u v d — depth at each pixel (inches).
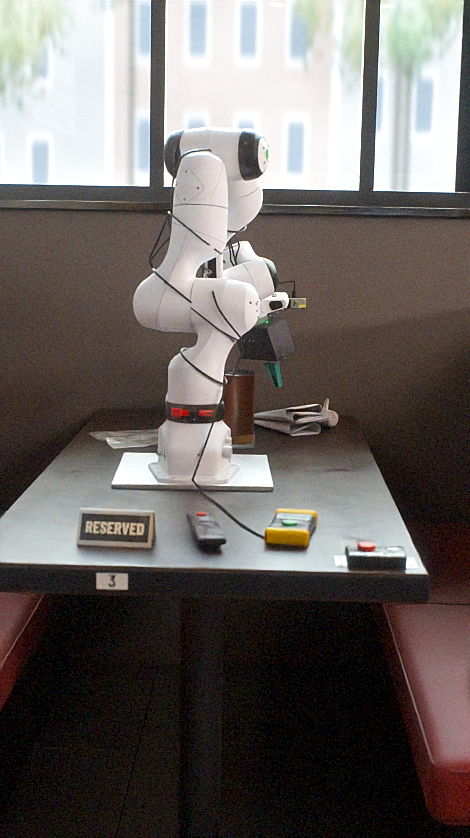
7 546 71.26
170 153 92.93
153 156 122.82
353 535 75.47
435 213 120.32
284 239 122.02
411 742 77.51
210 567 67.79
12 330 124.35
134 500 83.87
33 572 67.91
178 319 89.92
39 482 89.07
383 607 98.14
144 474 90.84
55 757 107.16
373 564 68.16
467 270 122.03
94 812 97.25
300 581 67.56
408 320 123.04
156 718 116.18
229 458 92.29
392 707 111.55
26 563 67.97
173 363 91.02
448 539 117.10
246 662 129.68
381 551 68.96
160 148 122.66
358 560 68.14
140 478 89.38
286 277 122.66
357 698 122.15
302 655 129.37
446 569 106.71
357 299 122.83
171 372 91.14
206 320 89.21
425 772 70.83
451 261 121.92
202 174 89.10
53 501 83.07
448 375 123.87
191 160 89.49
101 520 72.25
